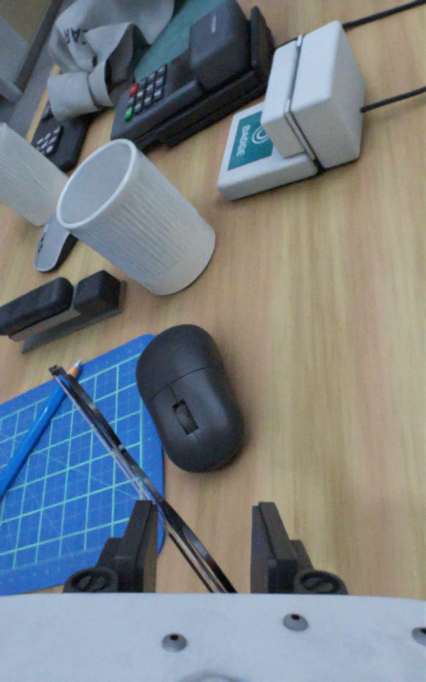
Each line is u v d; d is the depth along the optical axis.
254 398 0.300
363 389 0.261
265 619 0.072
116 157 0.362
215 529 0.274
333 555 0.232
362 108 0.343
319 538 0.239
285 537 0.126
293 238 0.343
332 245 0.319
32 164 0.554
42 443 0.398
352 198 0.328
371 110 0.357
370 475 0.239
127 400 0.362
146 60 0.616
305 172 0.352
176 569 0.277
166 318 0.384
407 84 0.347
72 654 0.063
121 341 0.404
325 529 0.239
